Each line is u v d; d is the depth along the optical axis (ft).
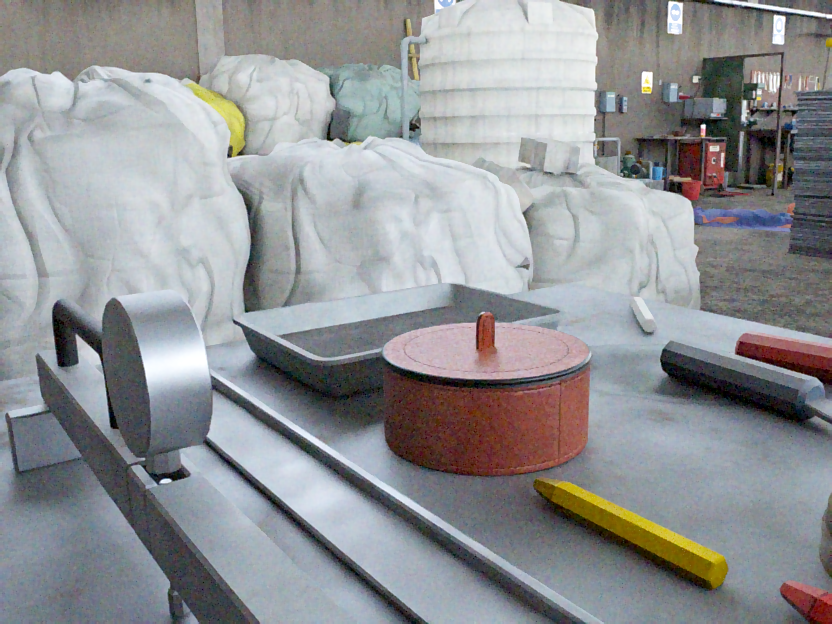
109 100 6.306
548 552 1.197
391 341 1.682
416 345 1.648
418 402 1.481
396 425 1.549
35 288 5.953
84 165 5.884
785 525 1.256
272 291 7.274
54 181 5.789
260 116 21.228
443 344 1.652
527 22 14.285
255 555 0.802
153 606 1.074
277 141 21.810
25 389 2.006
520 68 14.447
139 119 6.214
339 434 1.679
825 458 1.503
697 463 1.498
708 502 1.342
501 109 14.606
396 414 1.543
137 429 0.937
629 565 1.155
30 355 6.044
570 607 0.927
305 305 2.389
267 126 21.416
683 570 1.107
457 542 1.091
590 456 1.542
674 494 1.375
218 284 6.659
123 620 1.043
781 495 1.359
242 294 7.400
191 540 0.833
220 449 1.565
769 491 1.375
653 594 1.081
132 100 6.448
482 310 2.545
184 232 6.491
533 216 9.103
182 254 6.400
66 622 1.038
